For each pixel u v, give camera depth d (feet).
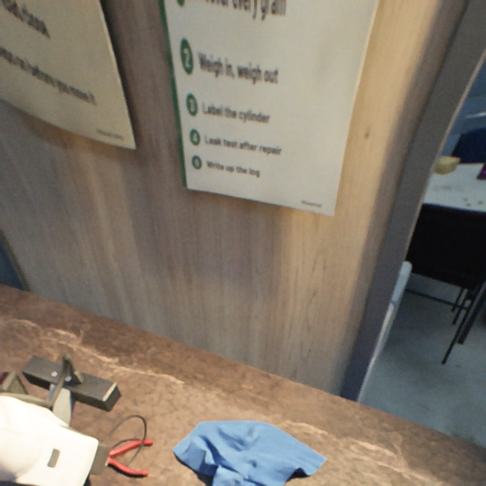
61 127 2.381
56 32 2.106
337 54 1.607
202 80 1.857
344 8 1.560
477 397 6.704
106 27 2.040
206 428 2.363
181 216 2.516
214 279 2.770
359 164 1.841
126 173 2.458
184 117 1.989
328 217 2.098
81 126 2.308
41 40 2.168
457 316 7.939
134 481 2.134
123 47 2.037
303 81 1.685
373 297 2.277
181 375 2.694
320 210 2.016
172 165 2.280
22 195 3.029
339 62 1.613
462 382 6.945
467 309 6.434
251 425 2.402
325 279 2.378
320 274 2.370
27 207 3.094
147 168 2.367
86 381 1.477
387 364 7.225
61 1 2.029
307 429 2.391
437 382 6.930
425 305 8.561
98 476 2.153
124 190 2.559
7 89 2.431
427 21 1.558
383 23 1.592
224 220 2.400
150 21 1.928
